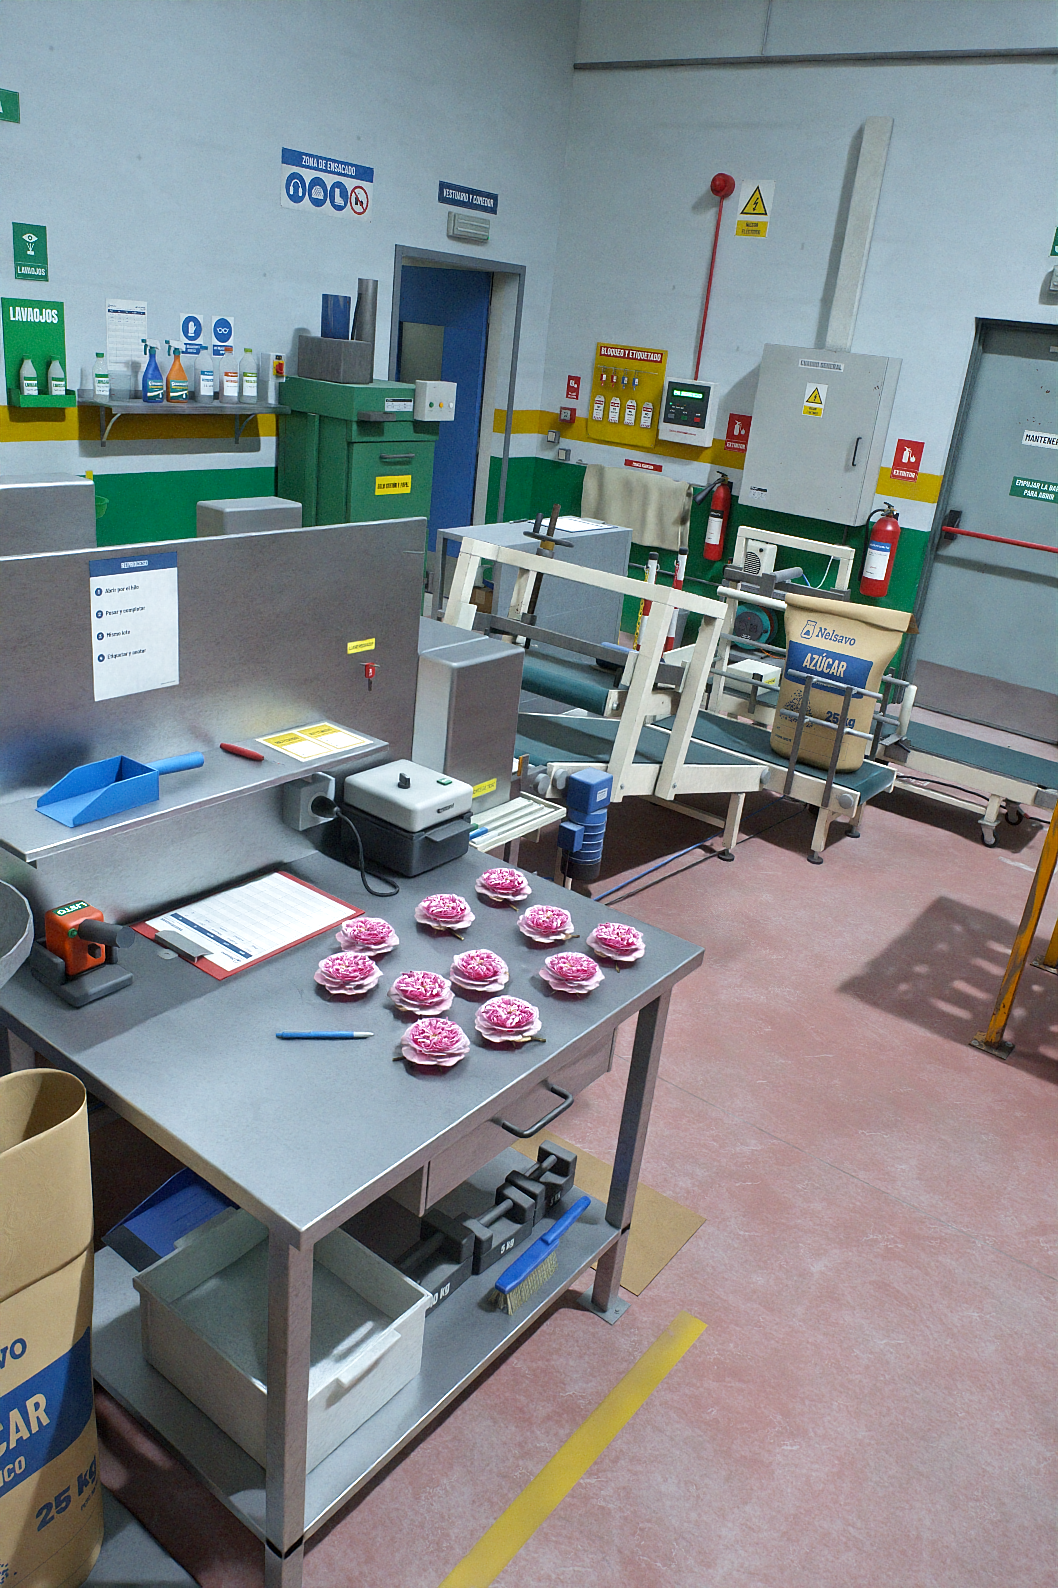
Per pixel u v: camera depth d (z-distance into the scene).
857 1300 2.420
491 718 2.691
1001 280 5.721
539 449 7.661
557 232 7.172
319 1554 1.808
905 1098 3.108
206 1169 1.404
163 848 1.902
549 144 6.865
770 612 6.863
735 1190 2.702
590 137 6.877
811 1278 2.466
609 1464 2.008
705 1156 2.804
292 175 5.517
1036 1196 2.785
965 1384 2.242
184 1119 1.463
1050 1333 2.384
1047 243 5.555
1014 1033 3.471
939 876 4.488
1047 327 5.706
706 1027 3.334
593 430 7.360
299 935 1.908
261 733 1.997
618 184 6.844
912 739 4.991
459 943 1.946
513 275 7.040
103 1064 1.548
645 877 4.213
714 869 4.337
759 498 6.567
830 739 4.429
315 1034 1.649
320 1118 1.493
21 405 4.734
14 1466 1.435
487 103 6.368
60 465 5.048
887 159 5.901
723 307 6.641
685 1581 1.827
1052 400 5.829
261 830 2.071
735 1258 2.499
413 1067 1.615
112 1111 2.408
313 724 2.077
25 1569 1.510
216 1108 1.490
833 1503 1.979
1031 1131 3.025
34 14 4.368
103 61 4.634
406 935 1.952
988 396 6.010
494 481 7.518
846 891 4.276
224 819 1.991
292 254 5.664
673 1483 1.986
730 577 4.984
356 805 2.177
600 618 4.784
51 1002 1.667
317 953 1.869
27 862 1.607
